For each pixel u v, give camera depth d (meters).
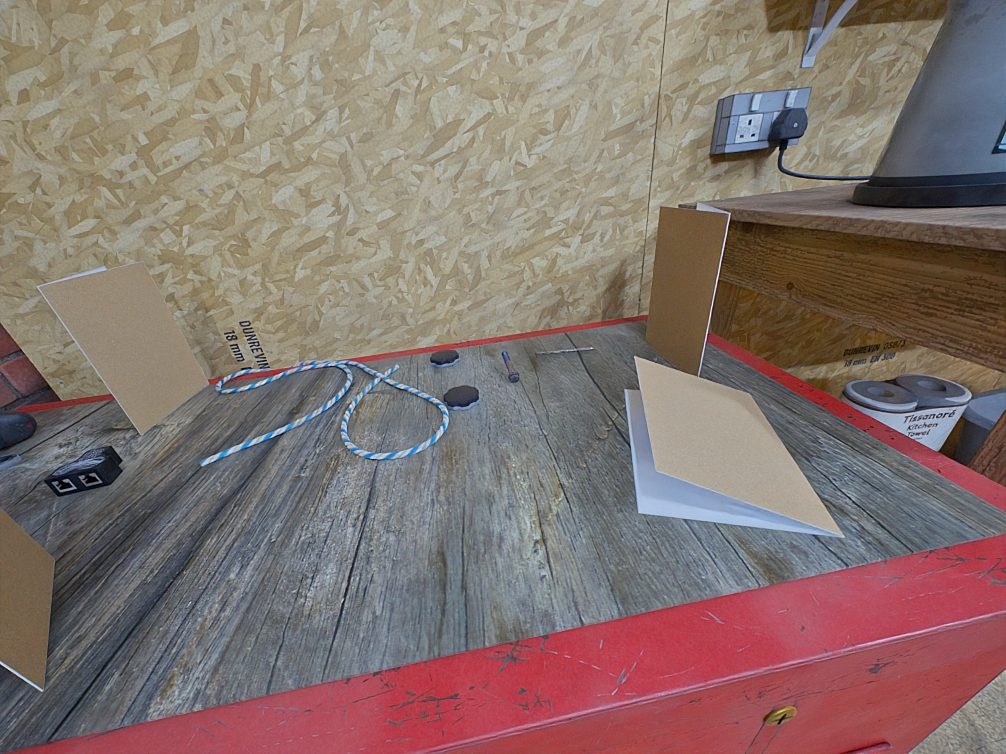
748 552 0.277
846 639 0.225
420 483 0.376
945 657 0.250
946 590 0.244
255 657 0.246
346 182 0.636
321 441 0.457
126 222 0.616
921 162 0.430
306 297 0.714
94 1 0.497
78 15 0.501
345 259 0.693
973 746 0.626
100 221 0.610
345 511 0.352
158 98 0.551
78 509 0.391
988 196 0.397
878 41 0.656
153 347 0.543
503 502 0.343
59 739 0.218
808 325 0.922
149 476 0.429
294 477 0.403
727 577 0.262
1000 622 0.235
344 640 0.250
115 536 0.353
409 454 0.413
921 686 0.310
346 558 0.306
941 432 0.783
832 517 0.296
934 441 0.794
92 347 0.461
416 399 0.525
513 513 0.331
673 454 0.314
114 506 0.390
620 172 0.693
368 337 0.769
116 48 0.520
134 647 0.260
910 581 0.251
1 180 0.568
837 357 0.985
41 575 0.304
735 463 0.325
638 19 0.591
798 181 0.750
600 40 0.597
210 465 0.436
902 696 0.315
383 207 0.662
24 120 0.541
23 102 0.532
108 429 0.536
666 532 0.299
